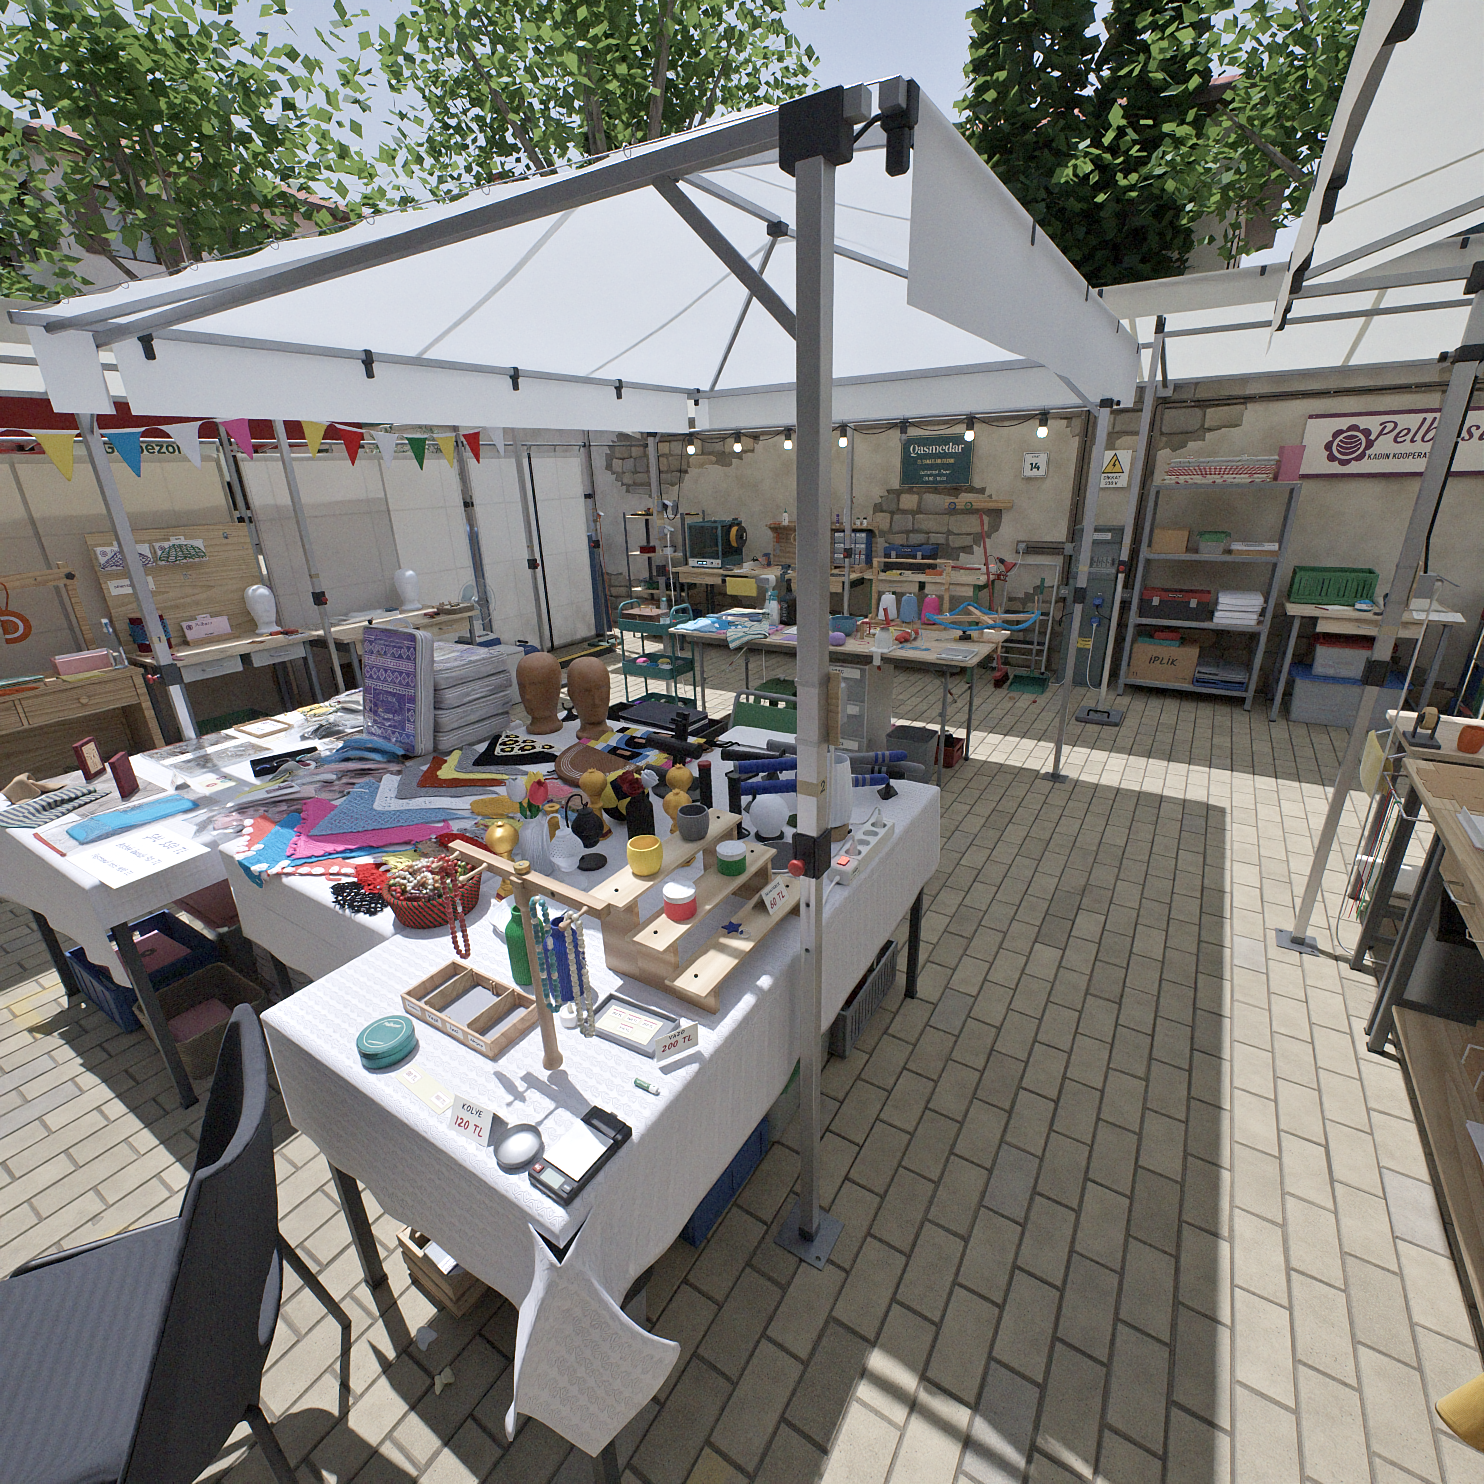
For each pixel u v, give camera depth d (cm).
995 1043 215.5
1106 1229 162.5
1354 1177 172.2
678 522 737.6
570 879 166.3
